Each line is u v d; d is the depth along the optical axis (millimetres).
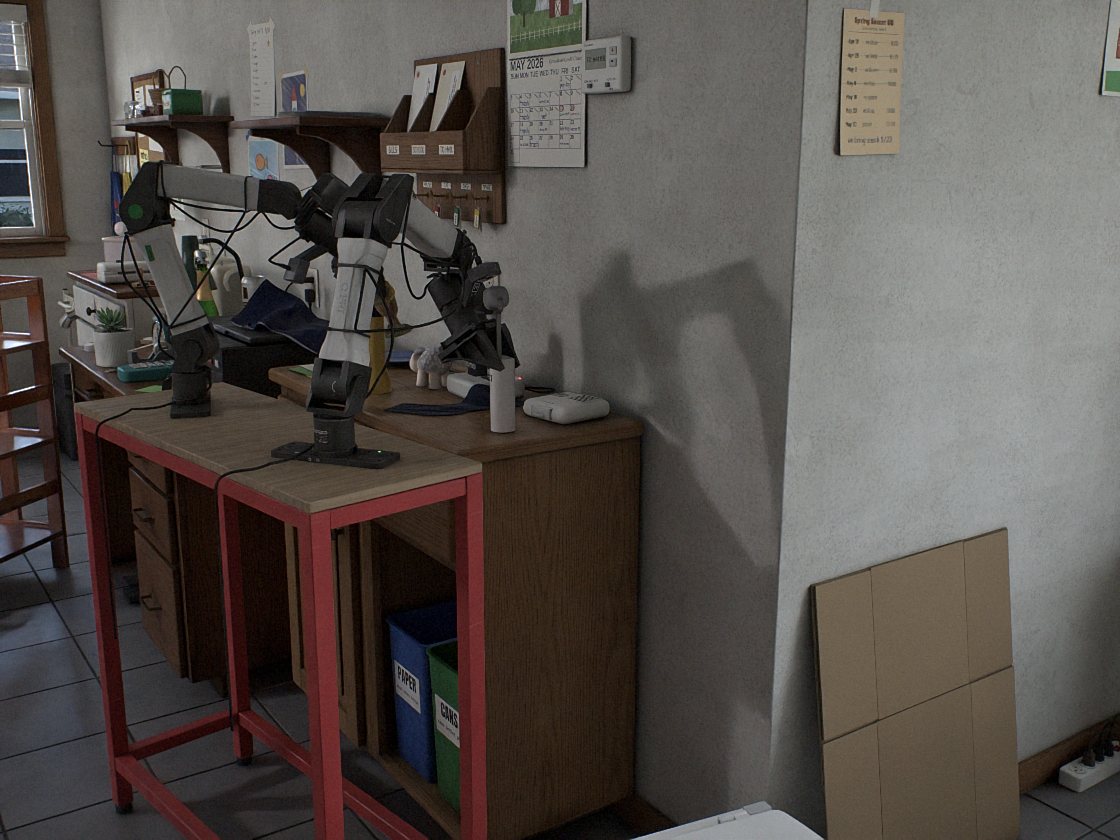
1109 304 2244
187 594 2700
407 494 1635
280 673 2939
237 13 3615
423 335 2795
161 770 2473
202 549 2700
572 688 2097
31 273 5139
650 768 2205
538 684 2048
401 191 1758
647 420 2074
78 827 2262
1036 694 2369
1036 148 2010
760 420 1822
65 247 5200
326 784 1619
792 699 1914
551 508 1988
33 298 3484
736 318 1840
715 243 1860
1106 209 2174
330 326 1729
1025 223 2034
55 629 3207
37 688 2852
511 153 2336
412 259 2793
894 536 1989
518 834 2089
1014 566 2228
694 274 1913
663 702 2142
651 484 2088
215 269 3361
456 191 2541
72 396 4911
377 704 2326
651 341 2035
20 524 3693
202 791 2392
